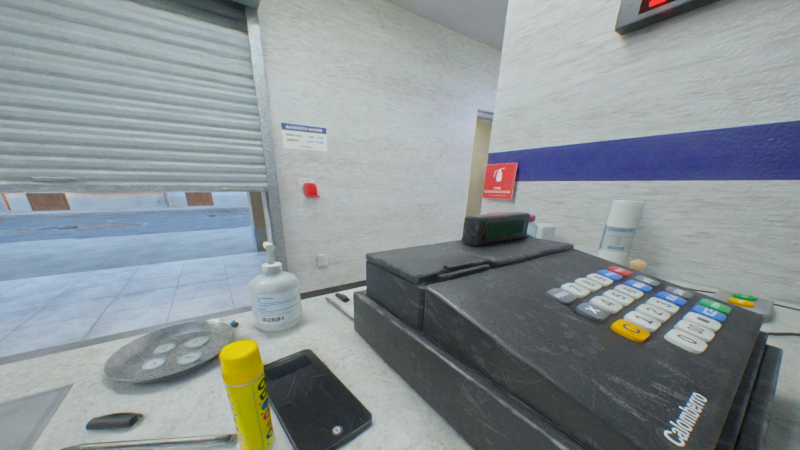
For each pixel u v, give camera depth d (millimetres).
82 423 260
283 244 1850
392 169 2256
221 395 296
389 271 325
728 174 592
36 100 1137
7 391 299
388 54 1960
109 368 318
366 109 1990
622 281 332
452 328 244
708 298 314
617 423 149
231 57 1466
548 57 843
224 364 195
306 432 245
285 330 428
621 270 356
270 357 361
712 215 620
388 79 2014
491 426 210
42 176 1195
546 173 906
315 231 2047
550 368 182
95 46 1196
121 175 1332
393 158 2232
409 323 302
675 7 585
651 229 711
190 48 1370
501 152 1028
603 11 718
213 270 2925
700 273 651
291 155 1804
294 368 329
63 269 2914
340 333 421
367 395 297
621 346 213
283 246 1854
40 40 1113
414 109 2206
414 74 2116
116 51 1233
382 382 317
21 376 322
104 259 3305
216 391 301
